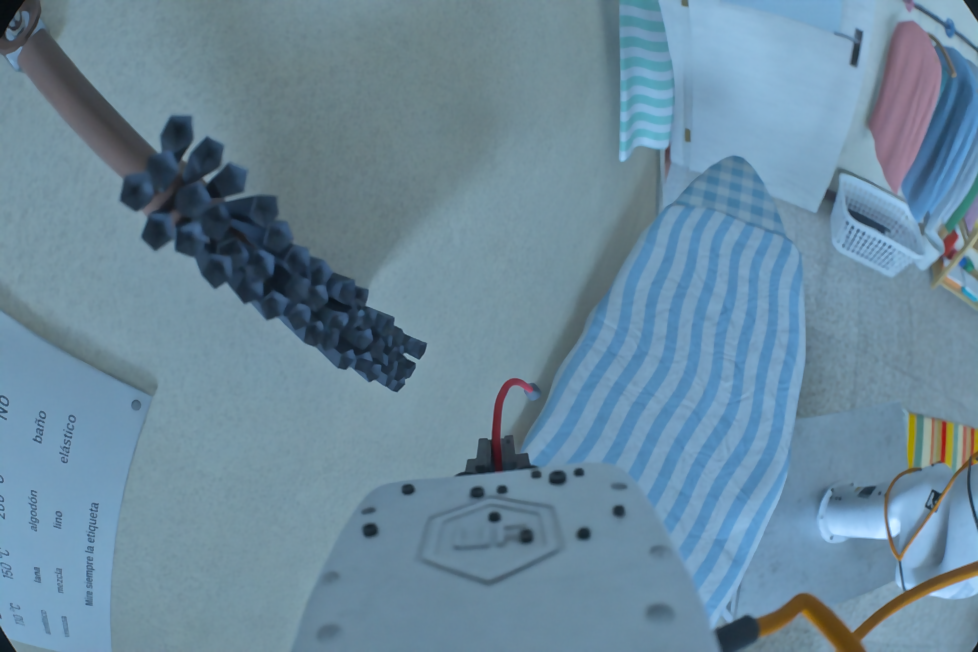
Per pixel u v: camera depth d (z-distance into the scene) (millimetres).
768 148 1201
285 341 188
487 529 86
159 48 65
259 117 126
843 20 423
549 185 395
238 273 92
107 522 89
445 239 280
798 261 450
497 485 113
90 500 81
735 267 491
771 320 435
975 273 567
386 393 281
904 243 886
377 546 82
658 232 563
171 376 128
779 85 893
